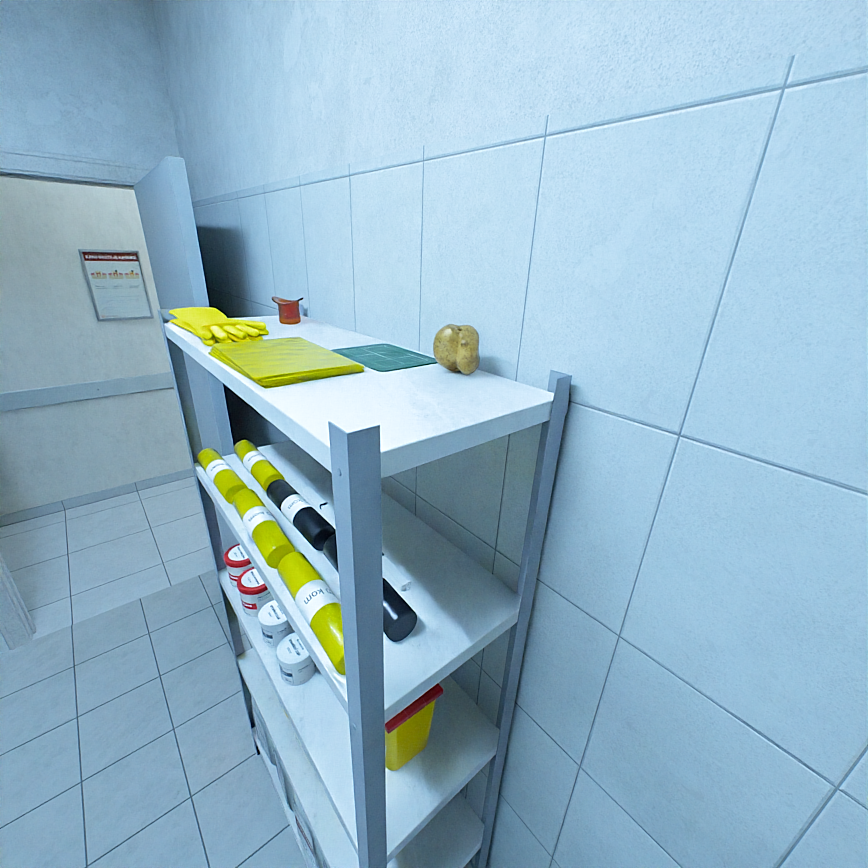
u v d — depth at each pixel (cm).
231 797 151.7
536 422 55.7
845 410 38.0
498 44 56.3
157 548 273.5
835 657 42.9
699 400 47.1
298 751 119.3
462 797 110.6
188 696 185.0
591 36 47.4
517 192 58.6
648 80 44.2
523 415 53.2
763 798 52.0
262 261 136.3
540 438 63.4
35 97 151.5
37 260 257.4
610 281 51.6
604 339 53.9
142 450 328.6
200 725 174.0
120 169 171.2
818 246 36.9
